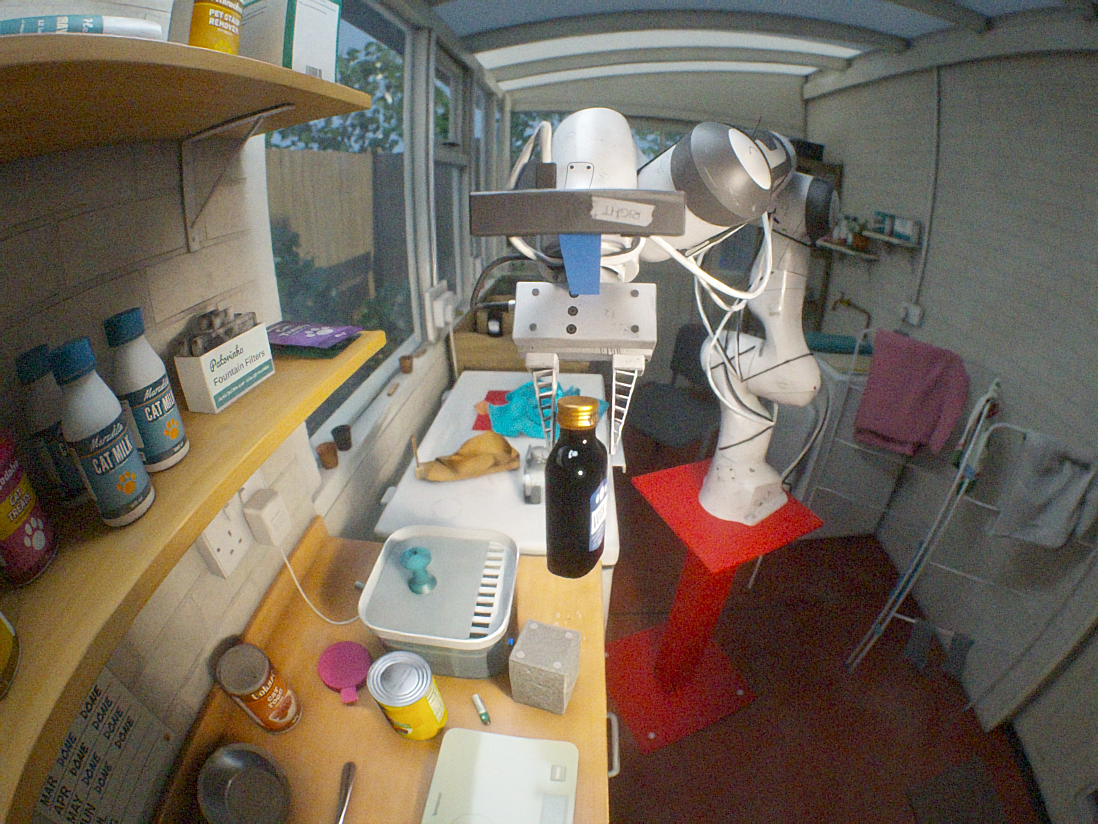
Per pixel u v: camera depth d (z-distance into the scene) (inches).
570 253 11.63
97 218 9.58
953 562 53.00
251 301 21.09
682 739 45.51
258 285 22.29
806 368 29.66
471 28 54.30
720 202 13.57
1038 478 28.96
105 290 10.82
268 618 21.18
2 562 4.38
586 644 23.21
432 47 42.09
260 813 11.54
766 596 66.21
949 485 54.34
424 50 41.45
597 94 99.54
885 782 34.19
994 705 35.02
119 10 5.96
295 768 14.40
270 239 22.77
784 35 62.84
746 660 55.62
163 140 11.82
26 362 6.16
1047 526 28.64
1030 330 39.26
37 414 6.67
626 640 59.48
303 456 28.50
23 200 5.65
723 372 33.73
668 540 79.13
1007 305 43.46
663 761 42.94
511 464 40.02
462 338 61.27
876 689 47.36
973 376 51.96
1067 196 27.93
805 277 29.48
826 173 93.32
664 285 123.89
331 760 15.33
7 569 4.51
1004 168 38.47
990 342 47.78
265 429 13.16
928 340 63.18
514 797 14.55
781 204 25.20
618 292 13.70
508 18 52.95
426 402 54.68
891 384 55.85
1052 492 28.03
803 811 33.95
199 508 9.46
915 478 66.10
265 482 23.10
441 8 44.54
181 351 13.11
